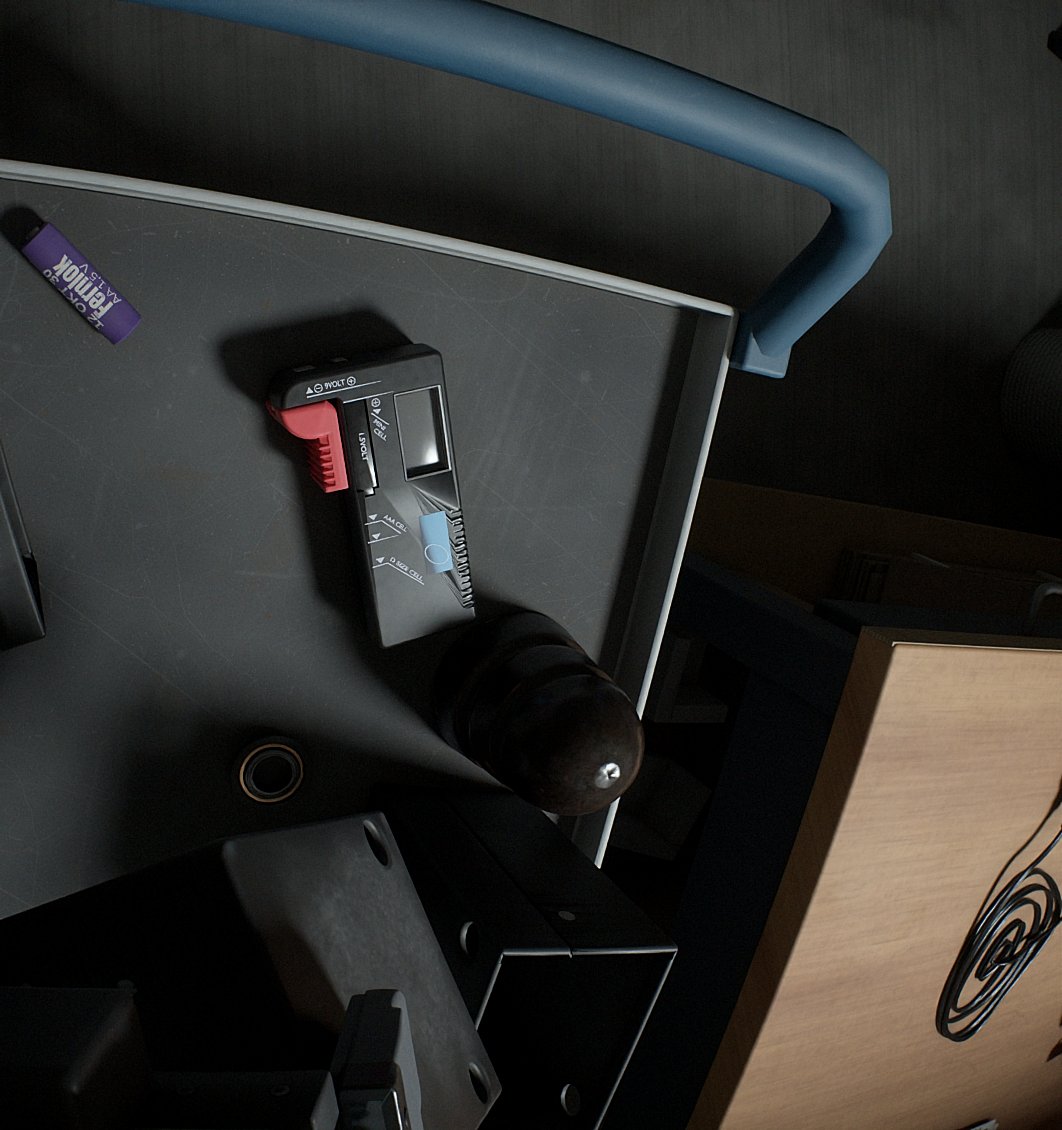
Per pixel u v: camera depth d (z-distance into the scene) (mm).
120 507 395
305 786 451
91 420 382
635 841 1272
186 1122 172
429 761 482
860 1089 705
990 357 1770
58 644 398
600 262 1417
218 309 390
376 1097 193
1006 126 1655
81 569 395
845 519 1396
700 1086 695
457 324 431
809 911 611
